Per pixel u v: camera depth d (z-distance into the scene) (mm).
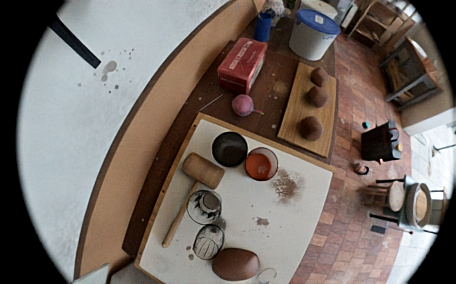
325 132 427
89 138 182
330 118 442
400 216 642
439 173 1027
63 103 116
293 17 743
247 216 333
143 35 205
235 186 356
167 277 272
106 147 228
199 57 440
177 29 280
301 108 453
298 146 426
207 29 393
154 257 291
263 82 504
